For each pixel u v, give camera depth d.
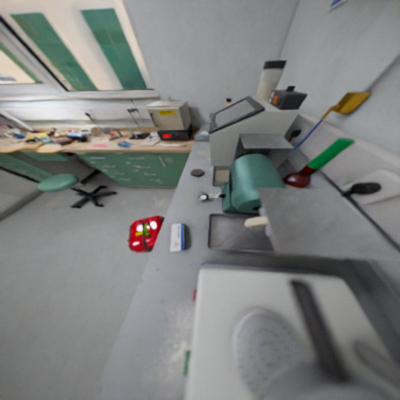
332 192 0.193
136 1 0.602
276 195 0.191
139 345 0.217
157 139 1.103
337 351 0.073
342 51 0.362
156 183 1.516
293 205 0.176
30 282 0.944
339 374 0.067
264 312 0.171
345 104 0.308
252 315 0.169
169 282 0.282
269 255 0.319
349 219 0.158
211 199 0.466
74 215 1.396
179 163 1.126
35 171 1.373
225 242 0.343
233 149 0.509
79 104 1.069
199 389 0.136
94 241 1.170
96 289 0.904
